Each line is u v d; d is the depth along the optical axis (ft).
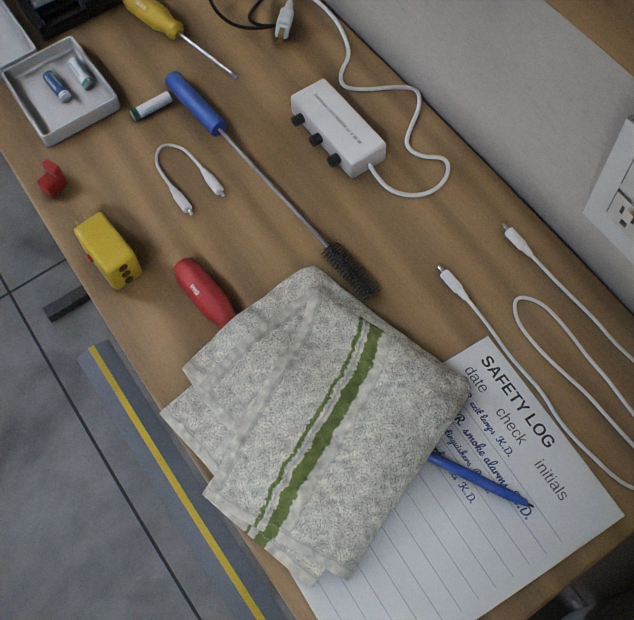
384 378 2.373
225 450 2.361
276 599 5.011
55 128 2.979
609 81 2.092
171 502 5.290
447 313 2.586
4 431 5.577
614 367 2.480
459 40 2.599
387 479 2.240
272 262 2.695
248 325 2.467
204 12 3.240
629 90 2.044
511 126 2.621
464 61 2.644
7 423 5.603
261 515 2.257
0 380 5.753
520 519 2.275
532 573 2.206
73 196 2.850
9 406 5.660
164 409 2.436
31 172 2.907
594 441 2.377
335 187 2.821
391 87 3.000
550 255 2.667
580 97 2.234
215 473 2.355
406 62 2.983
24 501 5.348
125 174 2.883
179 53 3.141
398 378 2.367
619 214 2.053
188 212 2.770
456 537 2.260
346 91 3.017
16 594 5.071
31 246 6.256
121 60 3.138
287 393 2.322
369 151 2.765
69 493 5.363
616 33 0.876
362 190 2.811
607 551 2.233
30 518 5.294
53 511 5.311
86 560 5.159
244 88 3.043
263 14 3.220
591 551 2.234
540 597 2.185
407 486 2.294
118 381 5.673
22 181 2.892
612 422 2.390
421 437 2.271
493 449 2.370
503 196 2.779
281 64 3.091
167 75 3.090
